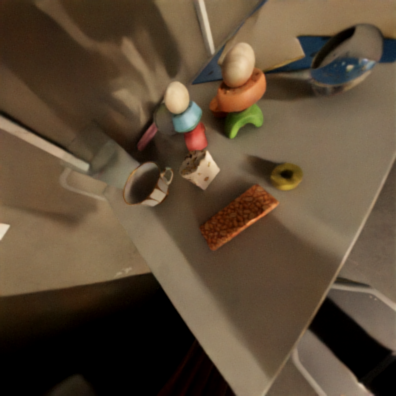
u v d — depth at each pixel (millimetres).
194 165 194
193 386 521
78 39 246
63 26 224
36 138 255
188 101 216
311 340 483
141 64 344
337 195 146
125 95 352
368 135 154
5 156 246
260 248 161
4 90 210
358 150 153
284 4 374
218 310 154
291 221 157
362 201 134
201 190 238
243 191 200
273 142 210
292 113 215
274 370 115
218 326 148
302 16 304
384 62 176
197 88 409
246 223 167
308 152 179
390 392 317
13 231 303
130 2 271
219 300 158
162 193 239
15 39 193
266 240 161
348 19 232
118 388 933
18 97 226
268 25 360
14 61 203
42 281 403
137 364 953
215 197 219
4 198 269
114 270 626
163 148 354
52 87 252
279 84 256
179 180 275
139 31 307
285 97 236
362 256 668
